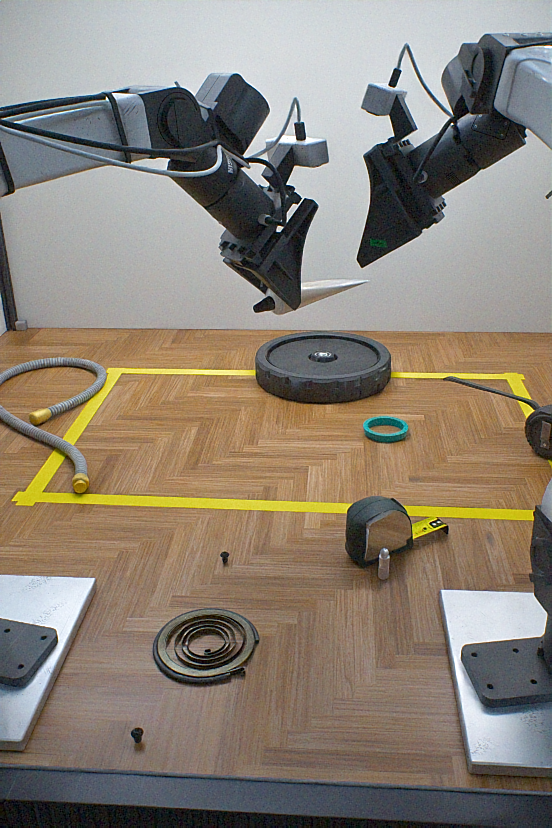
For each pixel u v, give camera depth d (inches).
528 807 24.11
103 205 61.16
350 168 58.60
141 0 54.87
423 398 51.60
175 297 63.90
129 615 32.37
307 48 55.38
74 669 29.61
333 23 54.58
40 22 55.96
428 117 56.70
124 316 64.92
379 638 30.88
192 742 26.42
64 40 56.34
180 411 50.37
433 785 24.74
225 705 27.87
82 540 37.36
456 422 48.27
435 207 32.09
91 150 27.24
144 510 39.69
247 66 56.16
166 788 24.93
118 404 51.52
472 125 30.58
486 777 24.97
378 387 52.27
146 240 62.08
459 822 23.68
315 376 50.67
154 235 61.86
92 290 64.17
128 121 27.60
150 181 60.11
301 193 59.64
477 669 27.96
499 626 30.58
